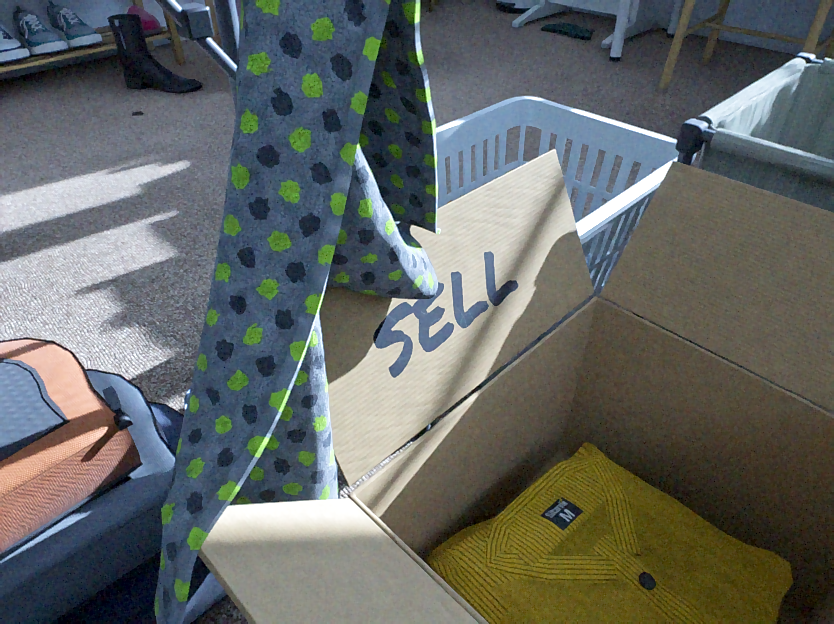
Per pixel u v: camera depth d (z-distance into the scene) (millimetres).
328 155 314
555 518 567
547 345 610
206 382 337
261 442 318
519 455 705
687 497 691
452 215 520
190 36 495
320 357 387
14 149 1605
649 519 574
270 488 416
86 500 534
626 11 2085
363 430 468
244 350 329
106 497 548
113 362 962
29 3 2021
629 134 1050
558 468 626
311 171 313
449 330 521
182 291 1109
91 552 526
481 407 561
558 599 511
